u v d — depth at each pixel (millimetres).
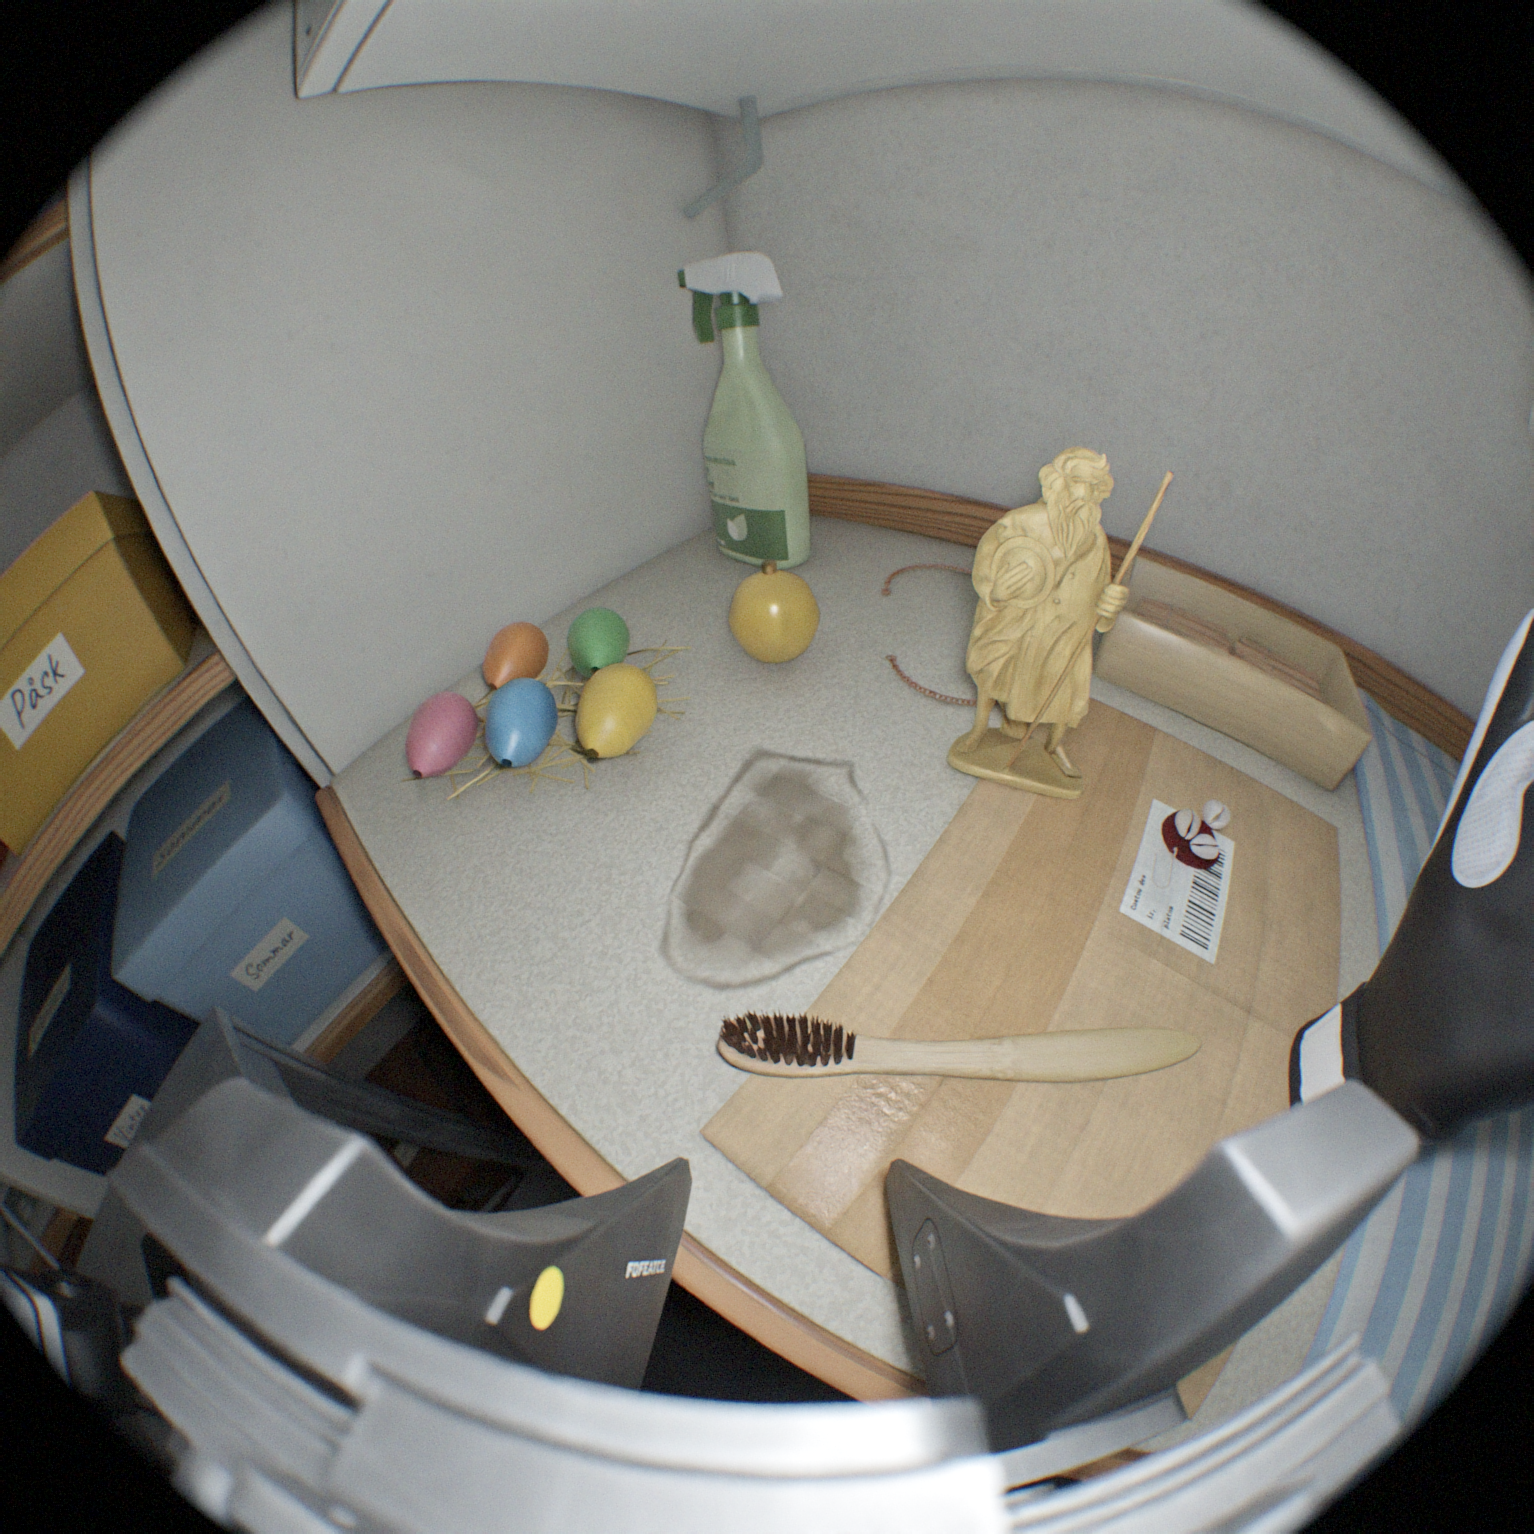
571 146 187
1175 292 187
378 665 303
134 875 259
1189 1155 109
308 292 141
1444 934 59
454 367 246
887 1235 116
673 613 383
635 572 450
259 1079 225
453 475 288
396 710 327
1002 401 333
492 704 243
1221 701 232
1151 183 133
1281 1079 114
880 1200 124
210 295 92
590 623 286
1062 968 167
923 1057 149
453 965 196
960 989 169
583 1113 153
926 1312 65
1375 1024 78
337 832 259
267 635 227
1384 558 186
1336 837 176
